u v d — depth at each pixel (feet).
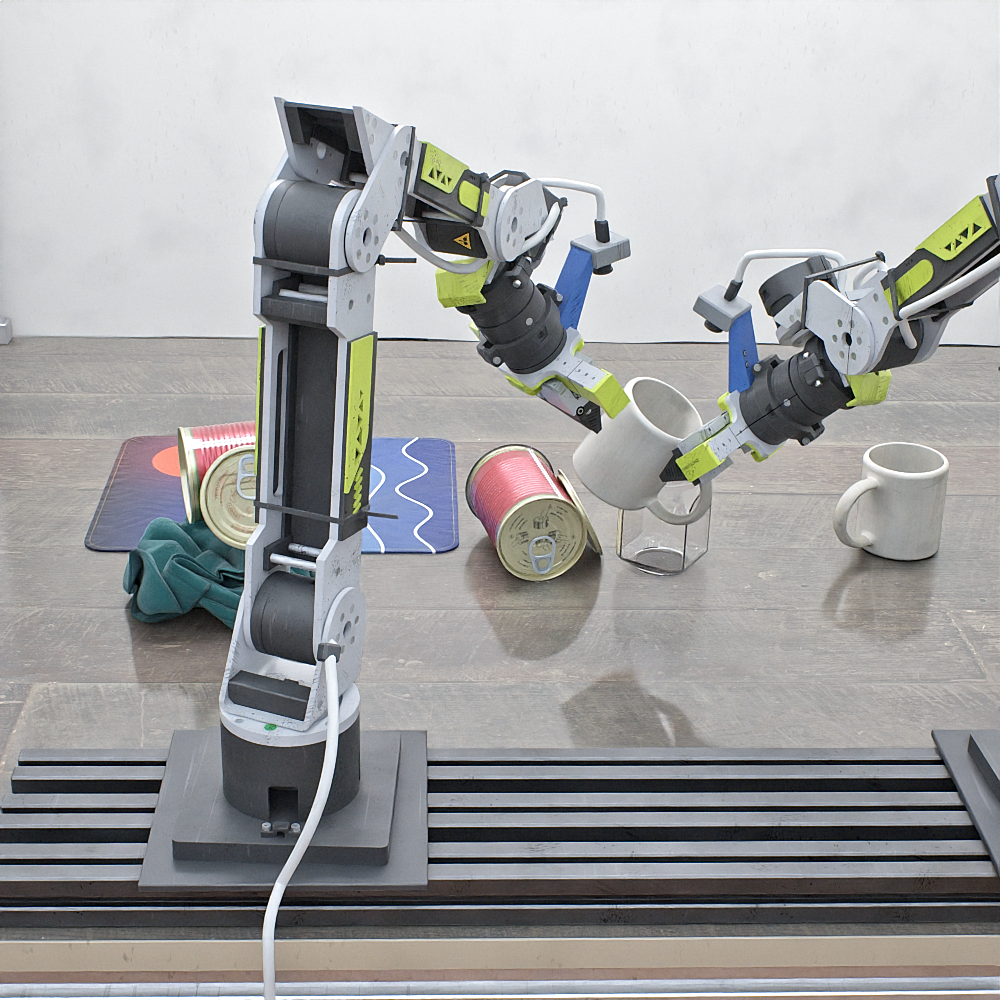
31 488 5.866
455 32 6.786
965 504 5.942
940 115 7.010
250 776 3.807
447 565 5.430
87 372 6.862
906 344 4.338
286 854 3.775
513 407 6.641
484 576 5.369
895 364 4.398
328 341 3.734
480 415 6.559
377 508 5.776
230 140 6.932
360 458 3.729
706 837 4.006
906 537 5.488
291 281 3.673
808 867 3.852
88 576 5.301
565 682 4.806
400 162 3.681
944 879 3.845
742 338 4.716
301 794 3.810
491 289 4.414
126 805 4.002
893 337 4.333
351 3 6.728
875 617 5.193
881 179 7.096
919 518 5.463
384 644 4.971
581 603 5.226
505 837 3.983
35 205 6.998
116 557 5.421
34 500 5.781
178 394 6.674
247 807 3.848
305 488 3.852
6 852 3.826
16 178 6.952
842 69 6.896
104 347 7.124
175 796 4.002
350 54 6.807
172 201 7.030
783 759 4.250
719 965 3.869
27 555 5.418
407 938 3.804
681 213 7.135
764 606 5.238
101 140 6.903
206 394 6.682
